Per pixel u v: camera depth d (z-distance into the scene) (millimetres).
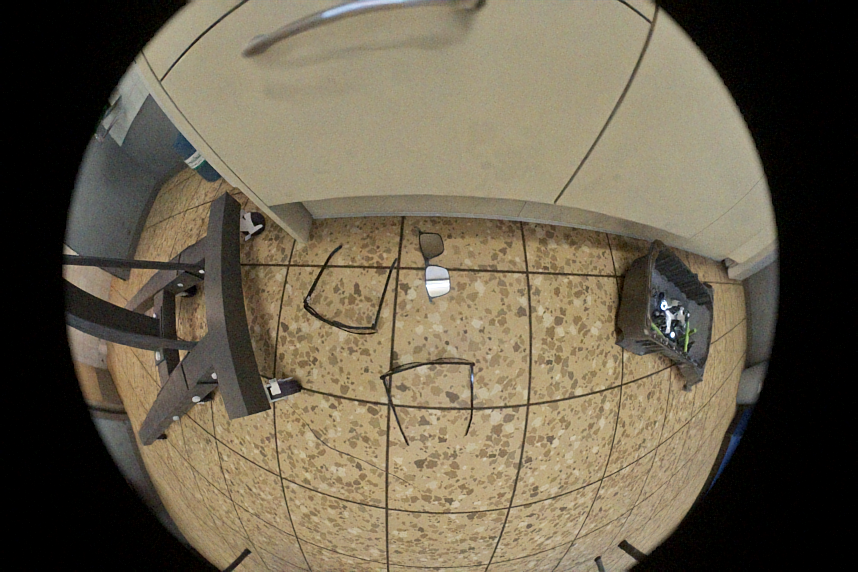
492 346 364
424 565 192
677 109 58
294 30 53
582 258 401
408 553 214
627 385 306
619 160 162
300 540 208
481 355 361
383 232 442
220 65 69
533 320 372
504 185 251
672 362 294
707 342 205
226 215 326
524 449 298
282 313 402
